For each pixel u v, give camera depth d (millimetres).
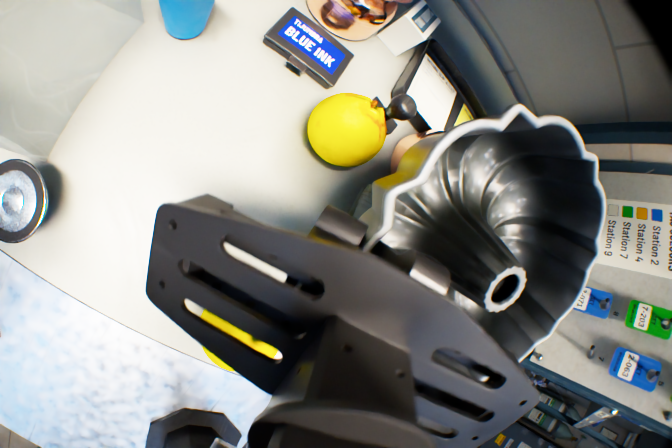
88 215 252
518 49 262
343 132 247
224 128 284
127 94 239
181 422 454
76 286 260
